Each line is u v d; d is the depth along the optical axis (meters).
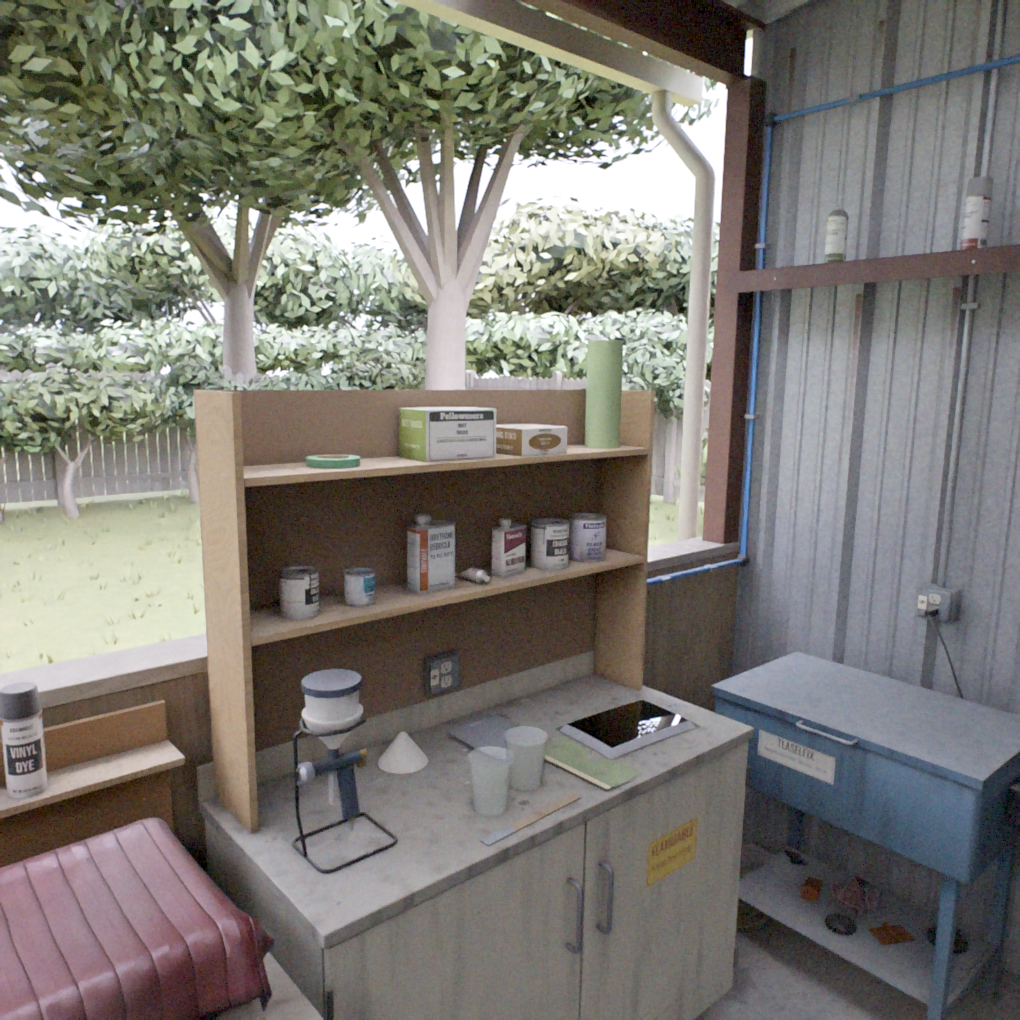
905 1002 2.445
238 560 1.578
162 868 1.379
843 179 2.719
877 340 2.692
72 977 1.135
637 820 1.939
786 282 2.668
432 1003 1.579
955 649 2.602
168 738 1.769
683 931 2.141
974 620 2.551
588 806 1.804
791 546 2.999
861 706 2.408
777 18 2.841
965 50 2.411
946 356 2.508
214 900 1.299
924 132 2.519
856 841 2.927
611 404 2.275
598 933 1.899
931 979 2.158
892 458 2.693
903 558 2.699
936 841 2.081
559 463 2.376
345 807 1.628
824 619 2.935
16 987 1.118
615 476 2.448
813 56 2.758
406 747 1.966
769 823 3.192
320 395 1.847
